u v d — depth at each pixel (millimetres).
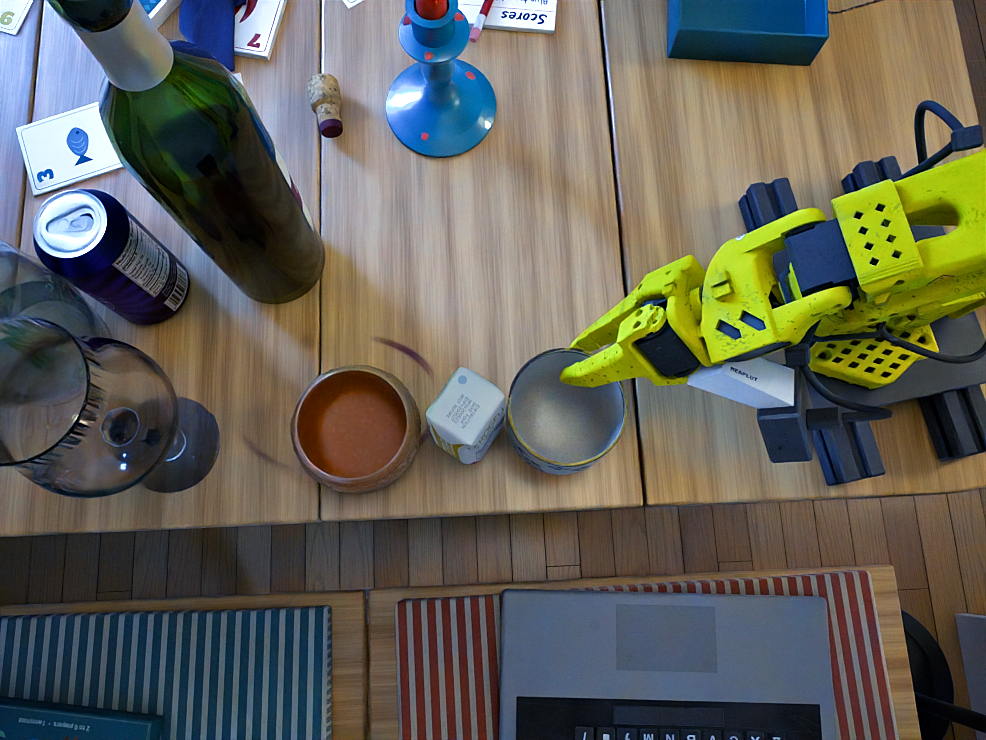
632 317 435
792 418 416
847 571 801
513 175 603
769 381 426
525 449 474
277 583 1258
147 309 542
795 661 757
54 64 626
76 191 469
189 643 776
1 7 636
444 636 778
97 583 1259
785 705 748
